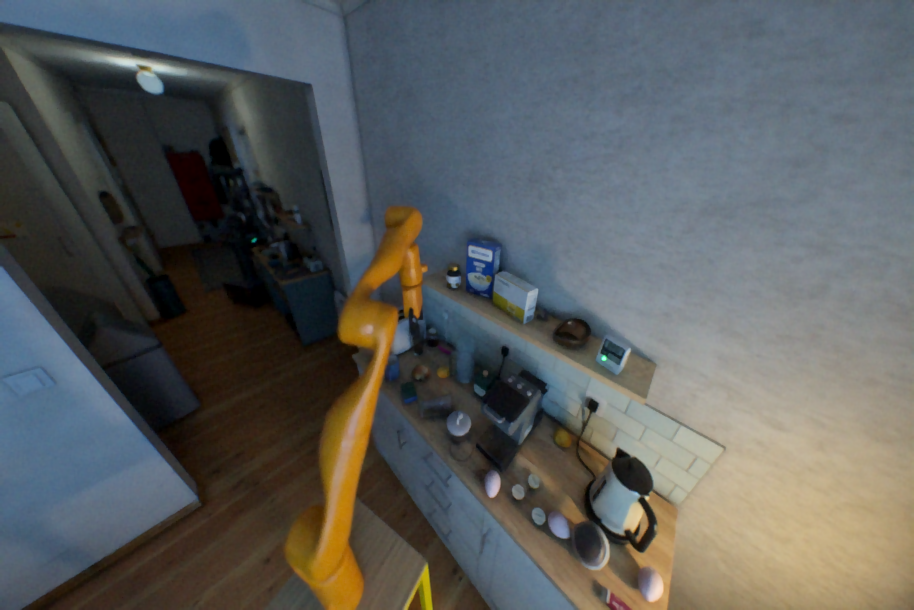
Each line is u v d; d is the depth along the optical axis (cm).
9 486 101.4
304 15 122.7
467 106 99.3
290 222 286.8
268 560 138.5
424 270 83.6
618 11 61.9
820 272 52.8
